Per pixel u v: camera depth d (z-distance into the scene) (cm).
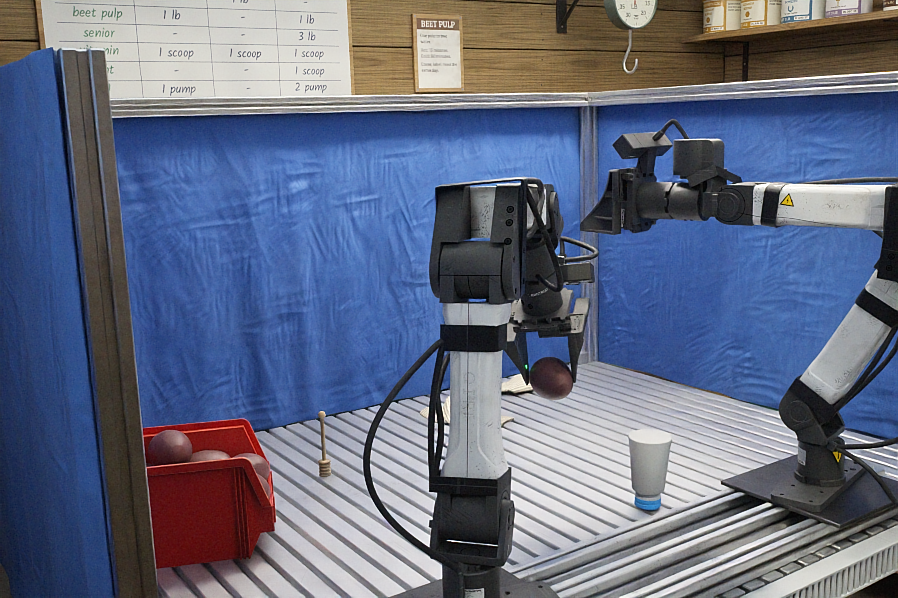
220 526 124.6
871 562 122.8
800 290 173.6
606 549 119.6
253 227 172.9
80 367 67.0
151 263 163.6
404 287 193.2
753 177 179.1
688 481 147.3
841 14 284.2
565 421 179.0
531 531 131.3
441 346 98.1
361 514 139.0
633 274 209.9
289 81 254.7
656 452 133.5
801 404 130.7
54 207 65.9
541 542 129.2
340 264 184.2
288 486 150.8
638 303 210.0
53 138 64.2
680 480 147.9
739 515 127.0
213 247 169.7
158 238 163.5
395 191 189.0
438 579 118.3
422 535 131.2
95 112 64.1
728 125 182.8
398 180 188.9
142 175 160.6
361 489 149.4
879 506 127.0
